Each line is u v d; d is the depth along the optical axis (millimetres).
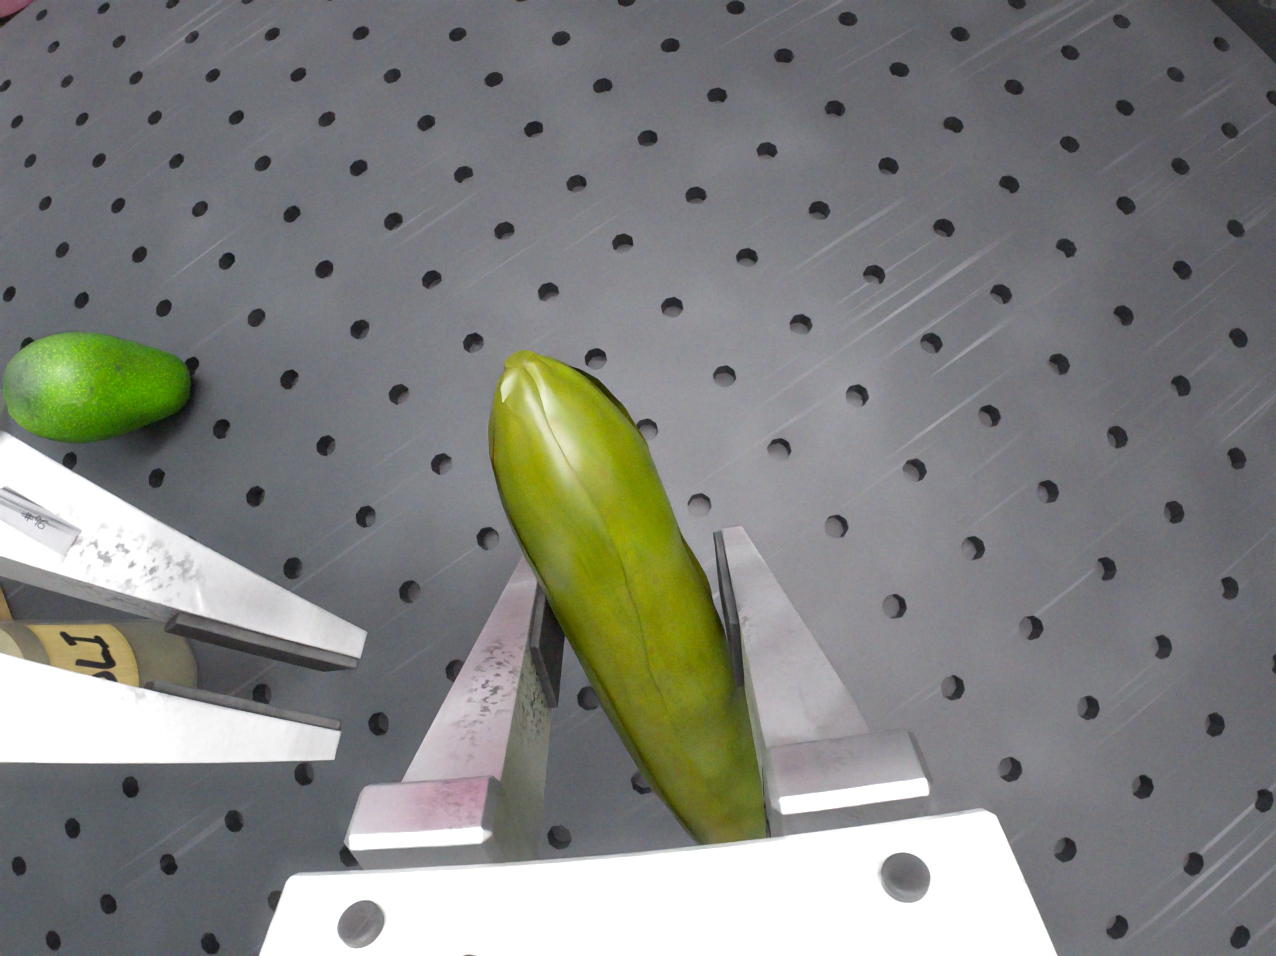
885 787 96
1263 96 381
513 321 396
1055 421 359
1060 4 404
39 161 458
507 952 81
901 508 358
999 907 76
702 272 391
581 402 131
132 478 402
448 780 108
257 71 450
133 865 361
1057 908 316
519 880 89
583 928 82
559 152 414
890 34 409
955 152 391
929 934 75
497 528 376
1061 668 337
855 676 346
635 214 402
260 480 394
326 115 440
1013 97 395
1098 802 323
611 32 427
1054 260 374
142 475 402
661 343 386
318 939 84
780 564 359
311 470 392
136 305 424
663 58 420
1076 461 354
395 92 434
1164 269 368
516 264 403
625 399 382
